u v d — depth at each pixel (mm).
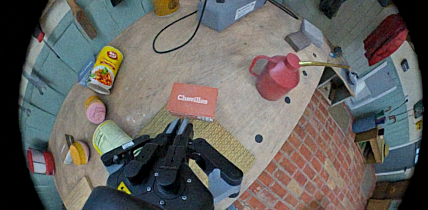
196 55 313
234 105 287
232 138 264
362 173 1116
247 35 349
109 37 302
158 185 71
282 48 350
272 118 287
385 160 814
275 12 410
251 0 315
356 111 1261
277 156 1127
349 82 892
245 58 324
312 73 339
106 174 211
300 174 1090
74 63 222
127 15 300
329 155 1167
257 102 294
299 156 1141
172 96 233
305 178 1080
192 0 387
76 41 183
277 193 1026
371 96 895
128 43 312
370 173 1110
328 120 1286
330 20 860
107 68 224
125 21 313
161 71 294
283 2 1159
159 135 125
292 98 306
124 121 253
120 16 279
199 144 116
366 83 893
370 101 931
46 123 153
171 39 323
